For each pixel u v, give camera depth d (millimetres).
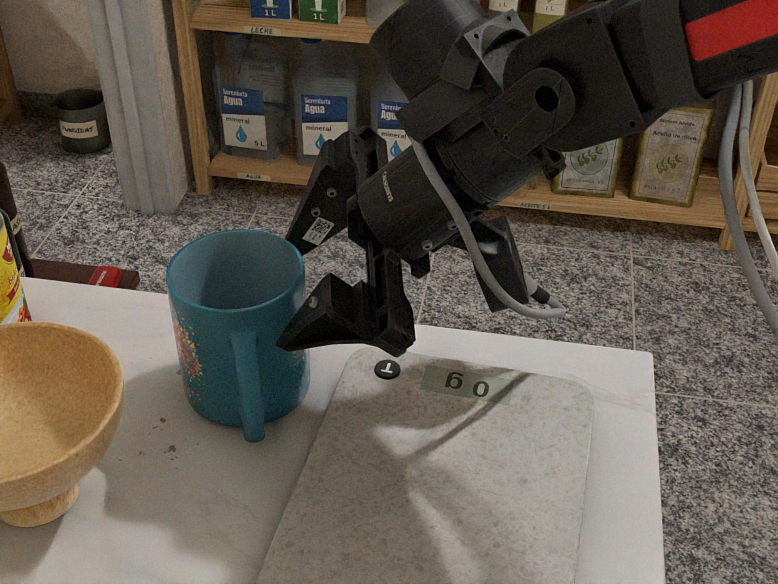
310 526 564
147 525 585
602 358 705
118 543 575
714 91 445
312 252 2321
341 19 2217
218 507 596
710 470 1804
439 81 519
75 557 567
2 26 2668
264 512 594
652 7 421
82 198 2492
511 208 2476
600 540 580
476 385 655
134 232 2377
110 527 584
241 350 581
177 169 2439
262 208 2465
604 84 451
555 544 556
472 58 504
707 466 1811
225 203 2481
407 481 590
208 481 612
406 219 555
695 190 2321
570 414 636
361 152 628
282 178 2438
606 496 606
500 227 610
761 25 395
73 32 2642
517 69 479
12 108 2755
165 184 2388
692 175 2287
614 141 2275
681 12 413
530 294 642
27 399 605
